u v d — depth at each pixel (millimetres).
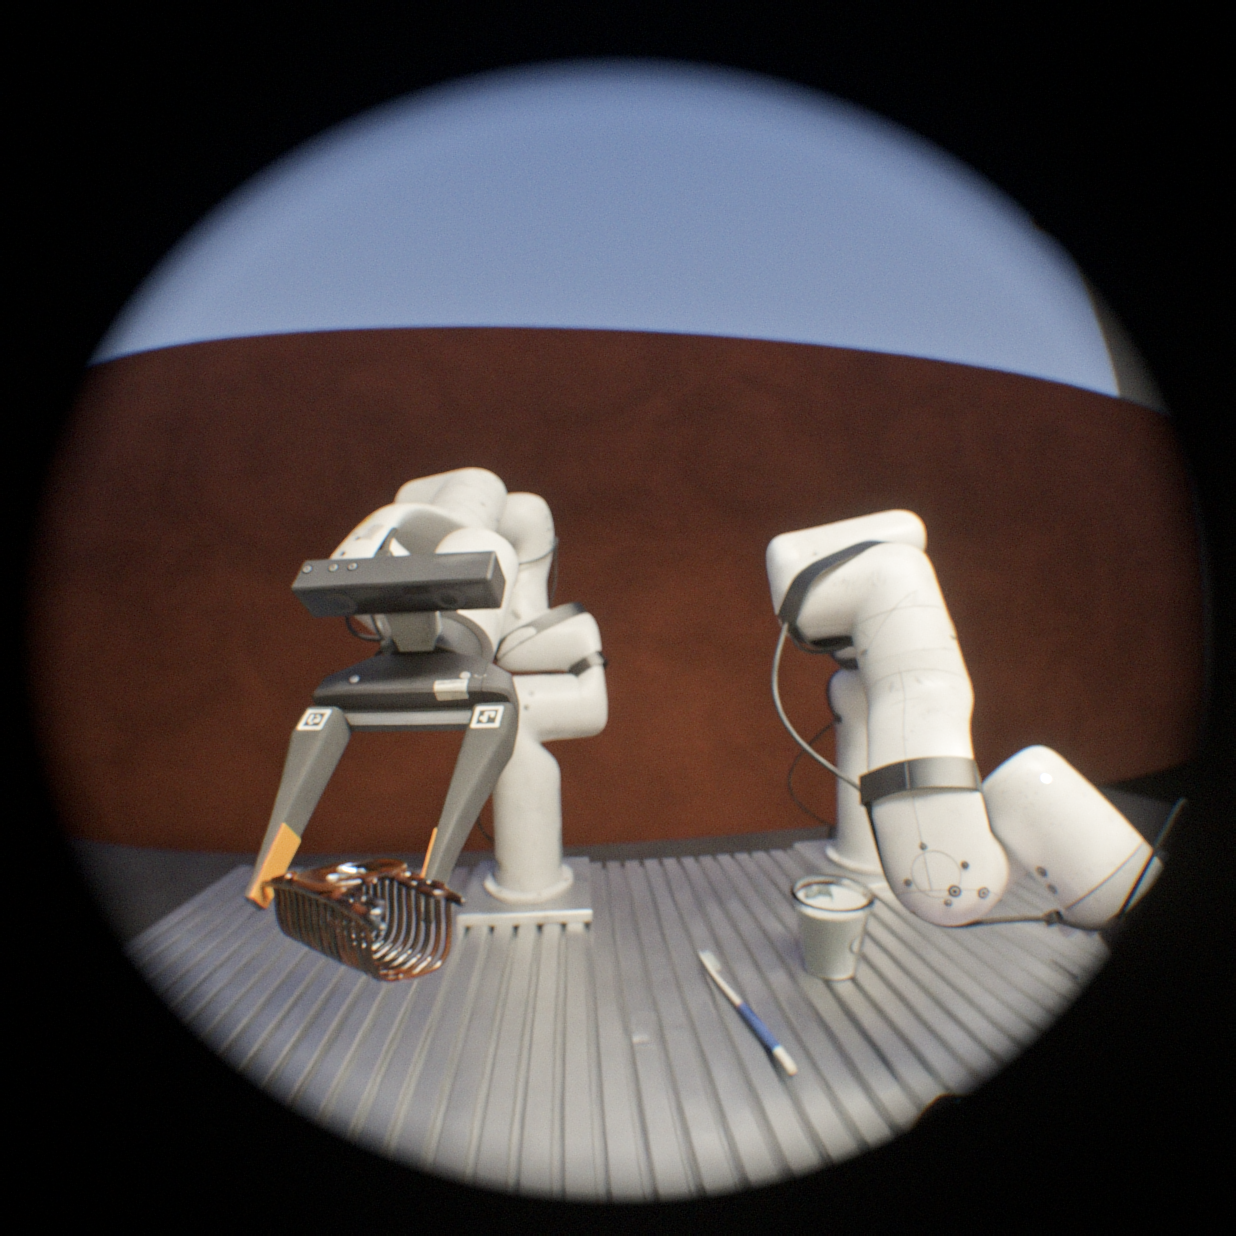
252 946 561
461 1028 460
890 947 557
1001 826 341
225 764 2562
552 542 820
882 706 410
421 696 314
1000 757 3091
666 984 520
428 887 202
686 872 798
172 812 2516
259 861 235
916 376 3078
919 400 3075
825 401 2996
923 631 413
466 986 517
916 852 324
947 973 493
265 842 243
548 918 650
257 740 2587
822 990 492
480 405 2761
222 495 2588
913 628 416
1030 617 3139
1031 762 337
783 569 497
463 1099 361
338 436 2668
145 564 2528
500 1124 337
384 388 2701
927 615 420
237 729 2575
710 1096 376
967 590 3082
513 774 691
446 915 201
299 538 2635
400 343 2715
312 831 2609
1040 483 3176
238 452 2601
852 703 748
